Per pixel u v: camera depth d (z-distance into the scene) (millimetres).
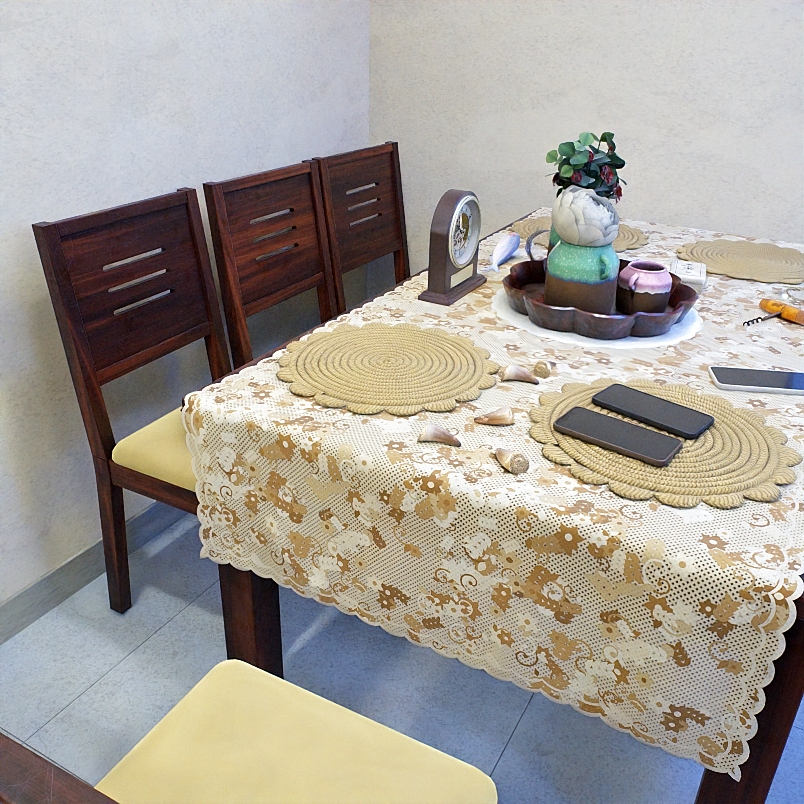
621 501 921
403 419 1091
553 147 2249
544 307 1376
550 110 2214
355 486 1018
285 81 2101
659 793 1424
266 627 1327
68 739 1493
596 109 2152
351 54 2335
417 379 1193
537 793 1418
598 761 1482
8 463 1622
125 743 1489
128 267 1601
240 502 1148
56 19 1478
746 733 867
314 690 1617
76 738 1496
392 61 2389
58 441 1722
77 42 1528
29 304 1575
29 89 1464
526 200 2349
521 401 1152
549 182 2294
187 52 1778
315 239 2142
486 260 1800
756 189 2033
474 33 2236
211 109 1886
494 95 2275
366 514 1028
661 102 2065
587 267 1356
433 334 1361
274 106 2086
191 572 1941
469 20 2228
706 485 943
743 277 1716
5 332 1543
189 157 1861
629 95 2097
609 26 2057
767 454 1014
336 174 2191
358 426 1068
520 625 972
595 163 1420
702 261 1815
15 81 1436
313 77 2202
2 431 1591
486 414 1082
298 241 2079
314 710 973
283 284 2048
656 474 966
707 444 1031
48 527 1756
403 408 1104
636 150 2142
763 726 884
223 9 1842
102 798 403
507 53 2212
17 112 1454
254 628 1295
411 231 2583
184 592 1874
